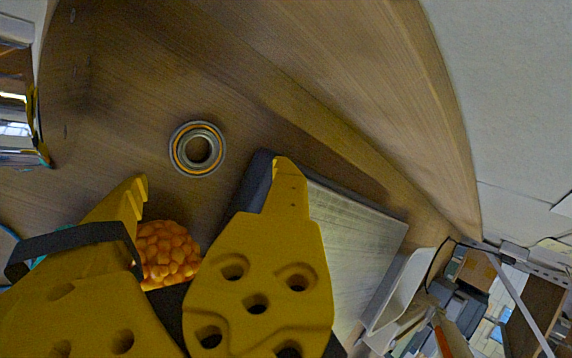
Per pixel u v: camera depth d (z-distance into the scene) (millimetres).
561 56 53
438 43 86
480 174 201
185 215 119
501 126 112
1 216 60
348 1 58
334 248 145
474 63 84
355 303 195
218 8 90
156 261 80
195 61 104
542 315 567
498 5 54
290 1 69
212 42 107
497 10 56
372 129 160
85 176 83
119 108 88
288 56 111
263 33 98
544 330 487
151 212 107
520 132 105
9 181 61
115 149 90
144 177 82
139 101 93
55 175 74
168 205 112
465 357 267
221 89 117
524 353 535
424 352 532
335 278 157
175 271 83
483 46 73
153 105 97
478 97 103
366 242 171
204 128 112
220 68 113
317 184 122
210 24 103
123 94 87
